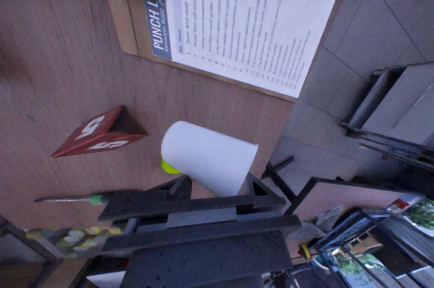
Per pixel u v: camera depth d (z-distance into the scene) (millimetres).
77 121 204
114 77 184
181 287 50
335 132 1220
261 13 179
